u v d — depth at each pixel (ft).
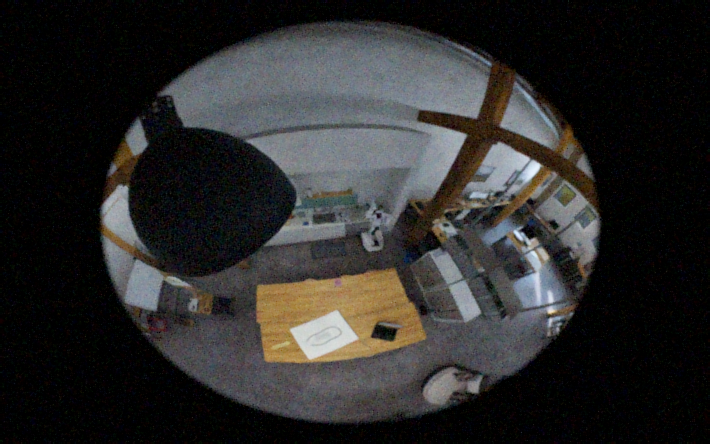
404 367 5.069
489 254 4.859
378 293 6.644
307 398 3.034
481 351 4.761
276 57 2.479
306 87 4.429
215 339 5.271
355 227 11.601
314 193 10.073
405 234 13.344
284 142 4.779
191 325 5.291
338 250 11.934
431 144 8.517
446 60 2.779
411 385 3.823
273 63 2.764
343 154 5.841
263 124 5.657
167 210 0.404
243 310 7.580
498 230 13.803
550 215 11.272
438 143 8.461
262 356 5.233
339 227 11.151
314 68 3.535
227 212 0.631
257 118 5.251
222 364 3.788
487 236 13.106
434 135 7.850
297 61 2.985
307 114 5.796
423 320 7.581
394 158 6.424
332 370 5.067
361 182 9.987
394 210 10.349
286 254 11.470
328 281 7.103
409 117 6.627
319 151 5.495
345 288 6.842
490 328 6.058
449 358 5.035
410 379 4.247
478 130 3.634
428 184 12.301
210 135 0.545
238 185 0.667
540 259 7.722
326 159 5.911
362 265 10.969
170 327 4.324
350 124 6.231
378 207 11.841
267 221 0.870
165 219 0.406
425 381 3.799
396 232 13.516
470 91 4.514
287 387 3.603
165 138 0.338
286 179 1.143
